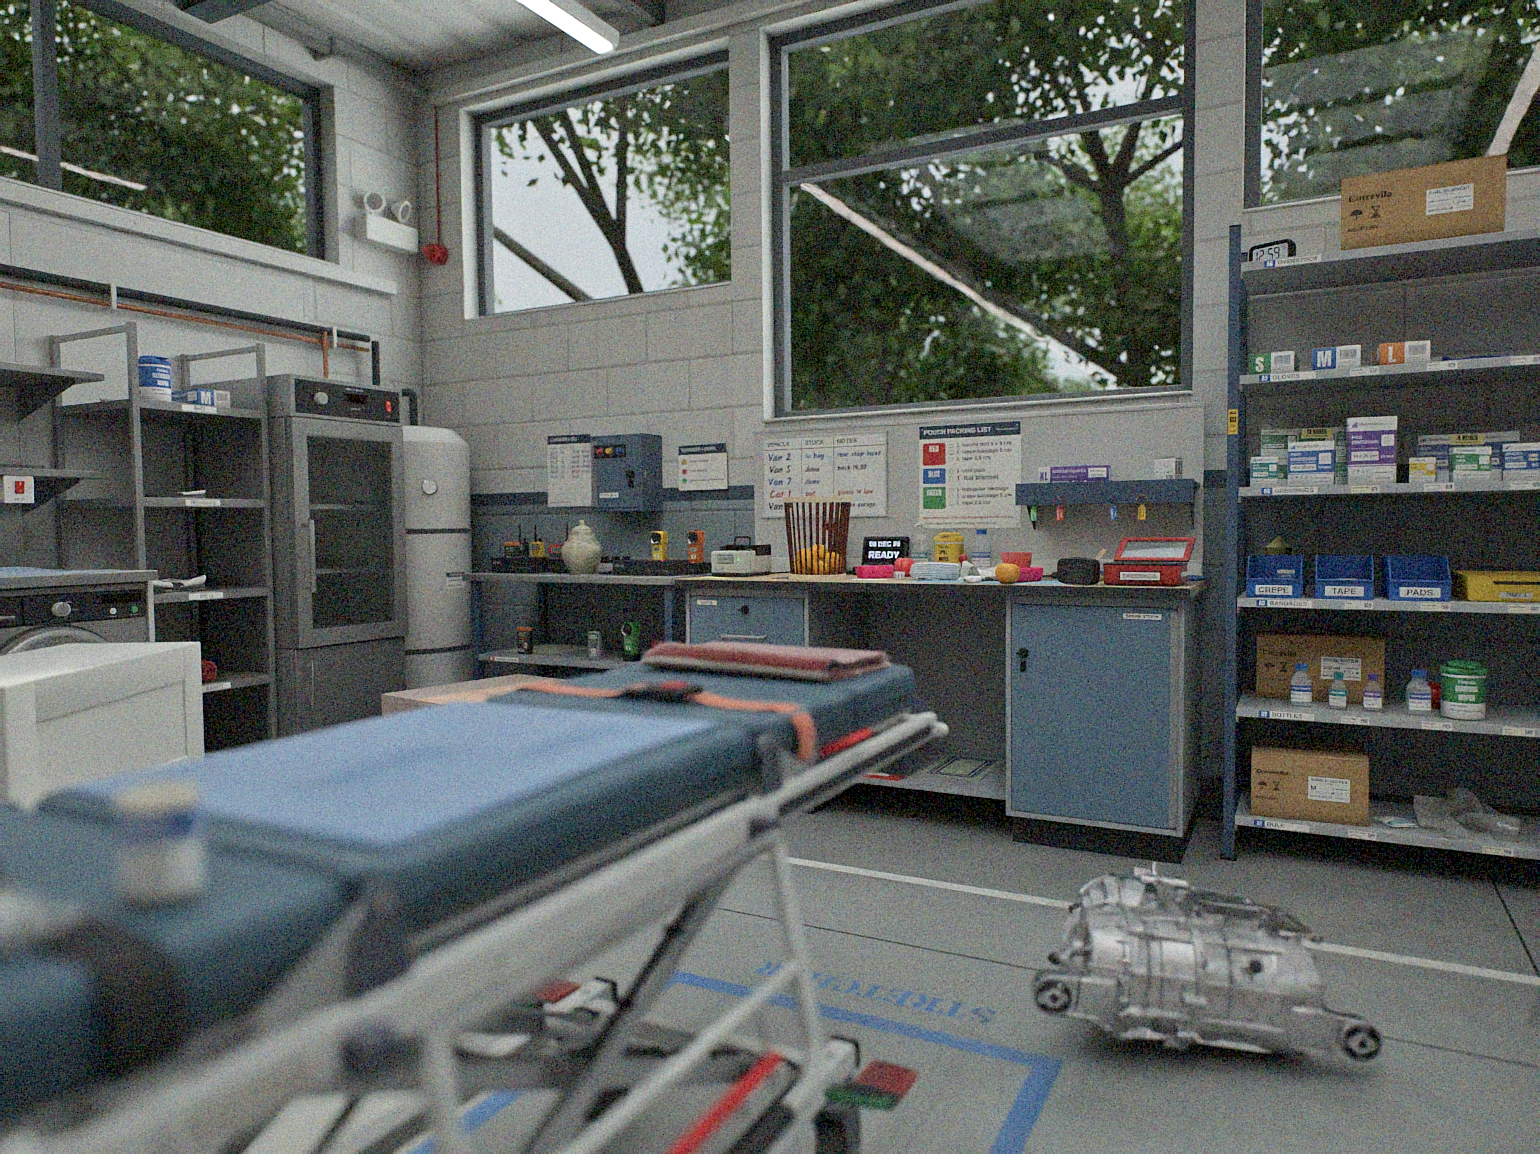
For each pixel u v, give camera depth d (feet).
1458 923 8.818
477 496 17.043
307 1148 5.785
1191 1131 5.855
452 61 16.866
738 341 14.578
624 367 15.536
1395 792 11.033
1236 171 11.487
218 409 12.468
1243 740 11.724
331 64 15.811
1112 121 12.421
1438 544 10.745
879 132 29.420
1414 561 10.386
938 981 7.809
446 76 16.948
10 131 33.481
